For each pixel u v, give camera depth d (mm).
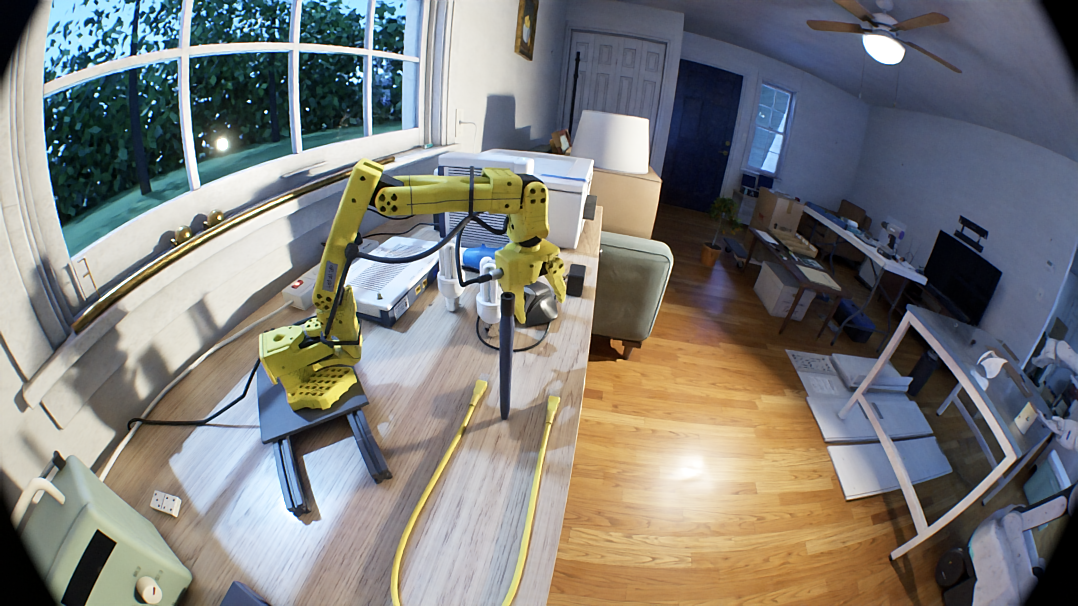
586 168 856
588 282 636
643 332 1395
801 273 1674
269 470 233
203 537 137
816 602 471
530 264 336
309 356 294
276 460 230
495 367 420
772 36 2223
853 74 2058
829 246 3115
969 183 1183
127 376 194
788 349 1686
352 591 162
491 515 251
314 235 606
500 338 286
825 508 784
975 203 1137
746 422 1218
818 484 887
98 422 125
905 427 1006
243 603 99
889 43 765
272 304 471
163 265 249
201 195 342
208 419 244
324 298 264
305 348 290
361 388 328
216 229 338
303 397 281
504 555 219
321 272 251
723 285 2350
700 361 1573
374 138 798
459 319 501
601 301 1358
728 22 2324
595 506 915
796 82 2959
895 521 597
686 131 3743
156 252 270
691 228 3509
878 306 2358
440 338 458
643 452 1106
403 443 305
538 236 327
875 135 2689
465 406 360
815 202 3684
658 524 851
